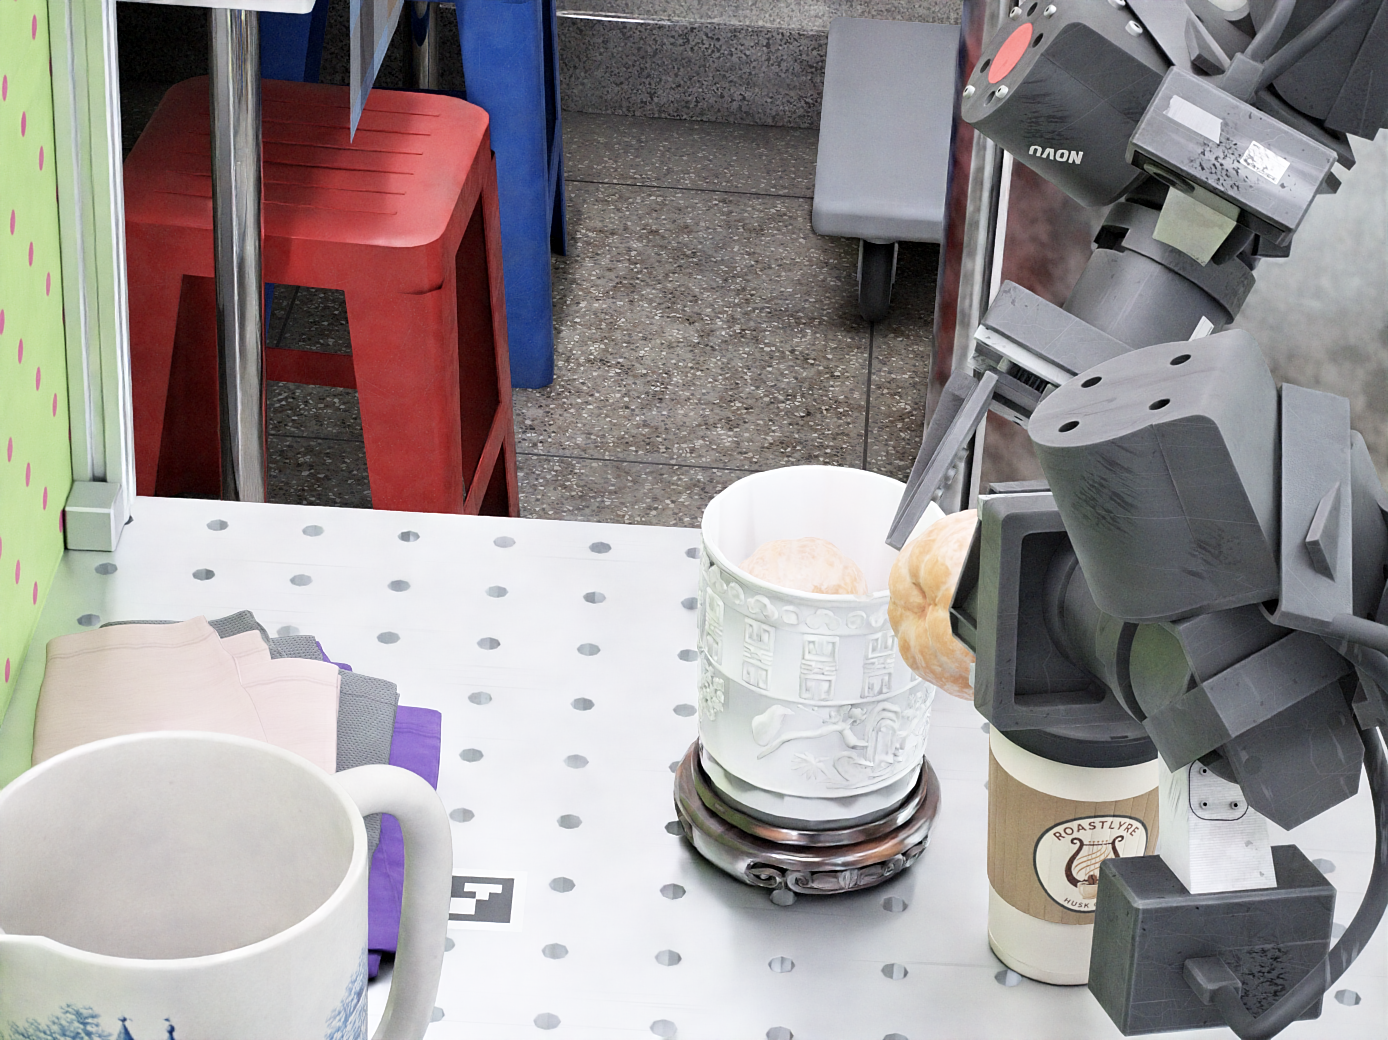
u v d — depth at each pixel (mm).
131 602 1878
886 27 3944
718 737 1674
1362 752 1043
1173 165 1229
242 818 1415
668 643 1869
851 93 3790
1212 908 1064
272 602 1884
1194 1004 1075
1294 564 998
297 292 3690
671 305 3704
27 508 1812
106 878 1423
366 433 2912
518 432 3466
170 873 1433
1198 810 1069
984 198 2783
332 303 3674
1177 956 1067
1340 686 1041
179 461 3319
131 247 2859
